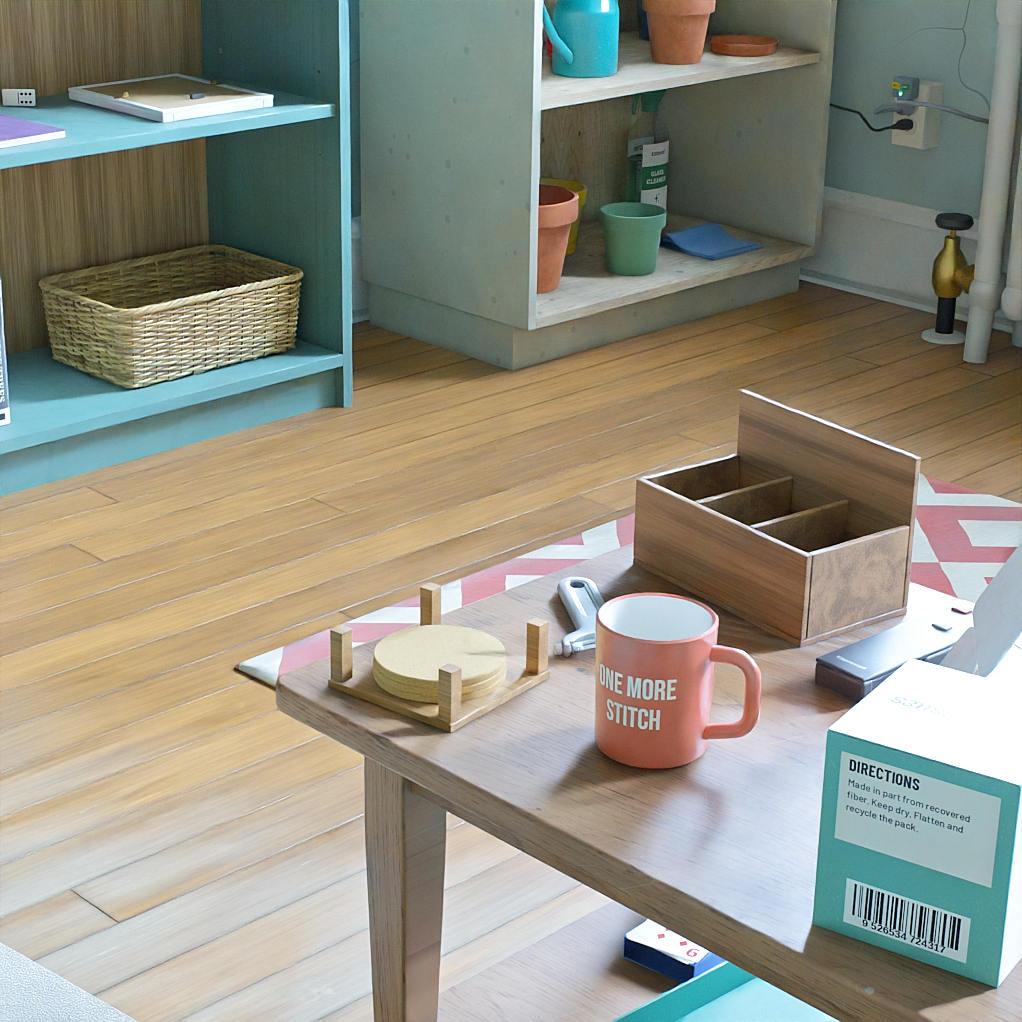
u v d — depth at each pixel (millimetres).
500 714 1508
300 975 1944
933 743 1201
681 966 1733
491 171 3547
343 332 3395
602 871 1337
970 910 1198
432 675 1510
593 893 2084
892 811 1207
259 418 3347
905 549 1658
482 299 3639
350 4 3719
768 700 1536
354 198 3846
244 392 3312
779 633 1635
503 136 3507
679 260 3955
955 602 1705
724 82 4131
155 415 3202
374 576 2802
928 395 3552
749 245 4050
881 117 4026
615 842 1346
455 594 2740
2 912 2034
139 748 2346
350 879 2100
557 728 1490
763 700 1536
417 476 3153
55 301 3273
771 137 4081
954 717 1231
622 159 4249
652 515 1733
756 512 1735
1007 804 1165
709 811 1385
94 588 2750
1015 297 3632
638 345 3788
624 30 4152
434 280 3716
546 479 3150
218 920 2027
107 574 2793
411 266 3751
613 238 3828
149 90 3255
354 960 1968
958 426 3407
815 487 1731
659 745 1425
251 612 2689
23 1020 1835
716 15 4105
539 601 1693
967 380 3631
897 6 3941
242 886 2084
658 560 1739
